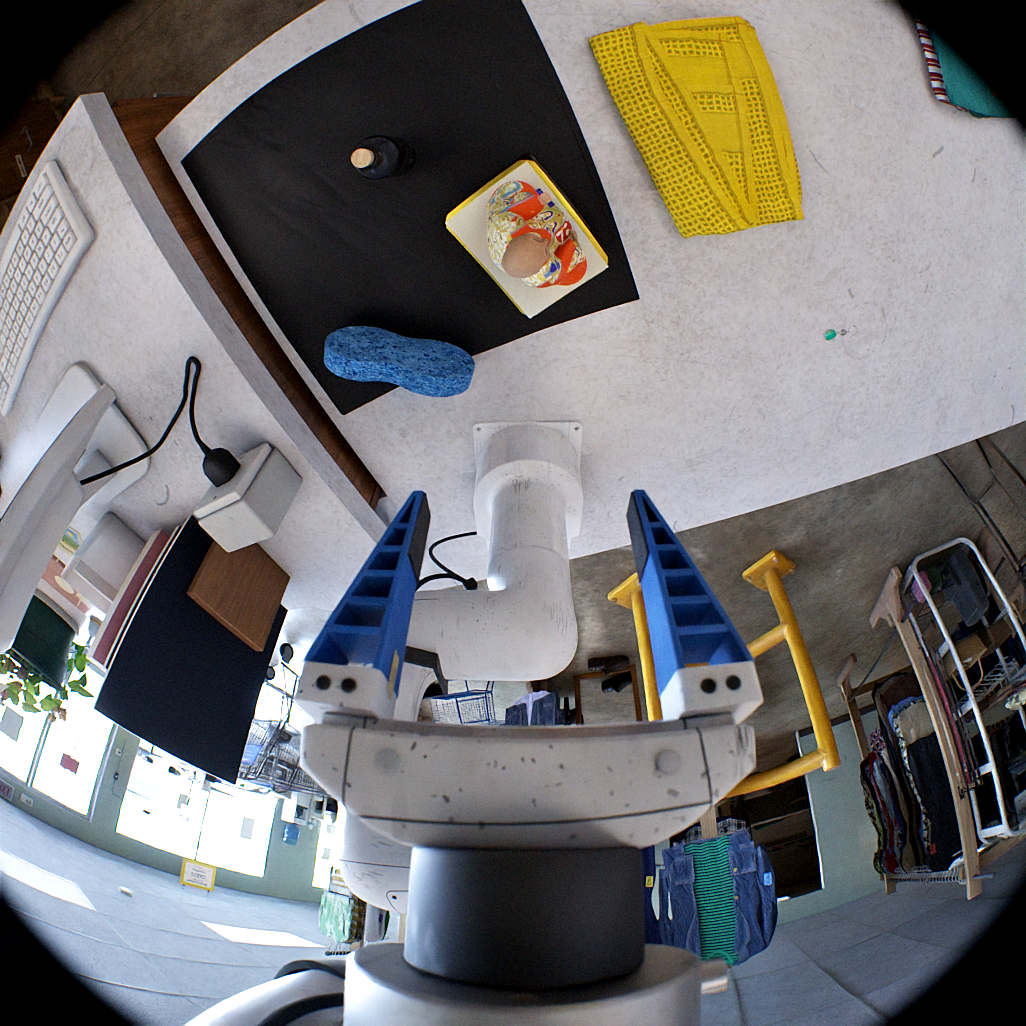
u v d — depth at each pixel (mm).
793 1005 882
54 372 361
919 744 1585
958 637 2073
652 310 414
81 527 581
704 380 466
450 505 613
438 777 87
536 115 284
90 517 559
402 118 284
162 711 391
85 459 448
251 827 4977
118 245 274
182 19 432
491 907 58
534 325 432
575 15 209
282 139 284
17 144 344
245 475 408
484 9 206
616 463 555
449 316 427
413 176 326
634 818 78
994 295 302
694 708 99
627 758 89
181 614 466
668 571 134
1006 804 1033
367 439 538
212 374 391
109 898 1396
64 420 398
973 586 1647
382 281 399
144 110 228
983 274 289
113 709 326
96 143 186
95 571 482
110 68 453
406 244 373
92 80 451
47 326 314
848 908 2297
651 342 440
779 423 497
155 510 539
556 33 224
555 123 289
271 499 433
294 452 465
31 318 279
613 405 497
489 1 200
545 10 207
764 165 272
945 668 1526
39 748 2493
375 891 203
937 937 726
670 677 113
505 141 303
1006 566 2123
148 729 362
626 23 210
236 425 438
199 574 465
